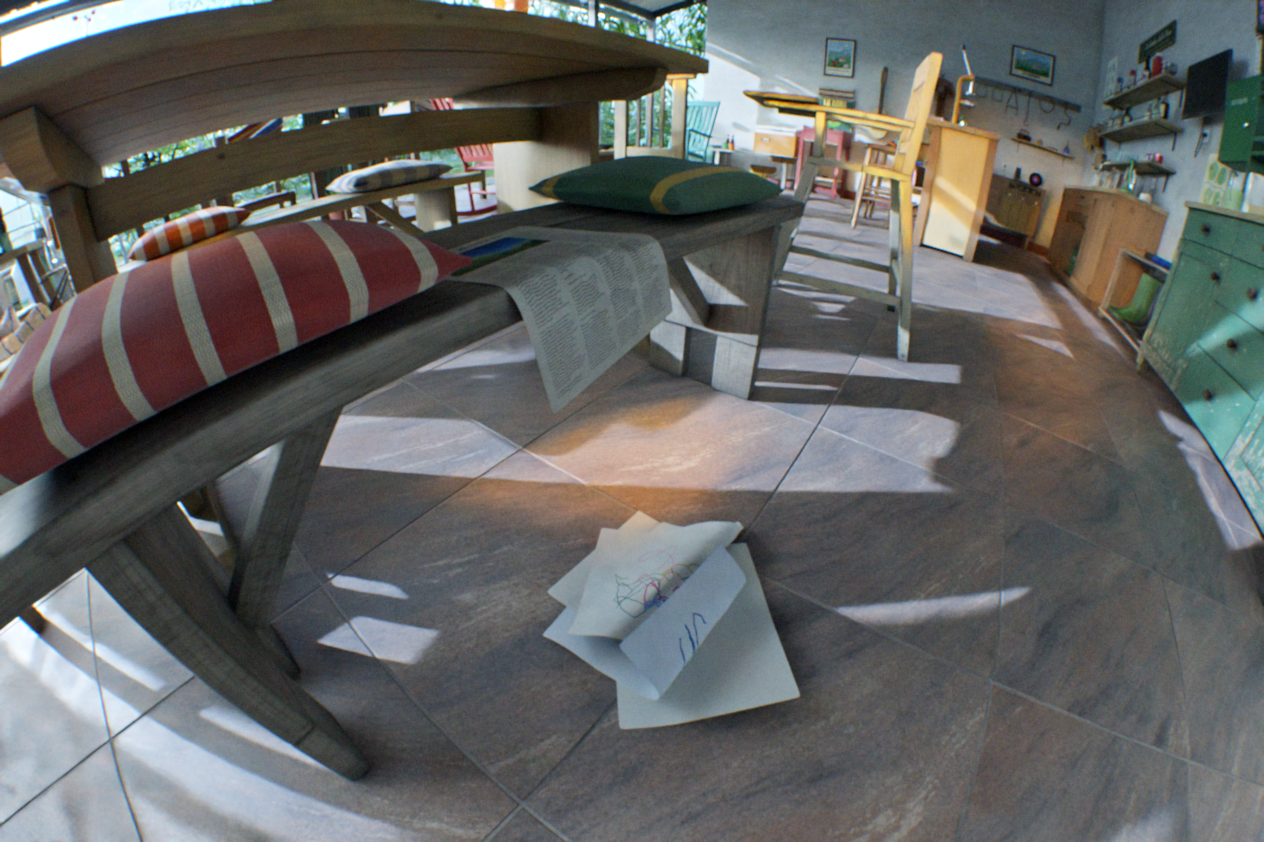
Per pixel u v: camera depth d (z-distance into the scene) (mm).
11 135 138
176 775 319
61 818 185
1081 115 2980
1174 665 389
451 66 707
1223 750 228
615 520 754
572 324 404
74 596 474
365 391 275
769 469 862
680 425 977
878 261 2371
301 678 480
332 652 521
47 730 269
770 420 997
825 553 690
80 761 265
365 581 626
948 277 2269
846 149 5040
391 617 580
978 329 1582
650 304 498
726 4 4818
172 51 225
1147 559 586
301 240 241
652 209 581
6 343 344
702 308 969
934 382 1174
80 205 338
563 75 961
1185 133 1217
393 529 717
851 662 531
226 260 210
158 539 234
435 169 1352
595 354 444
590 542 714
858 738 443
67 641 401
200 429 191
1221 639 381
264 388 222
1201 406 837
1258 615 374
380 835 339
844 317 1551
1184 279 1008
